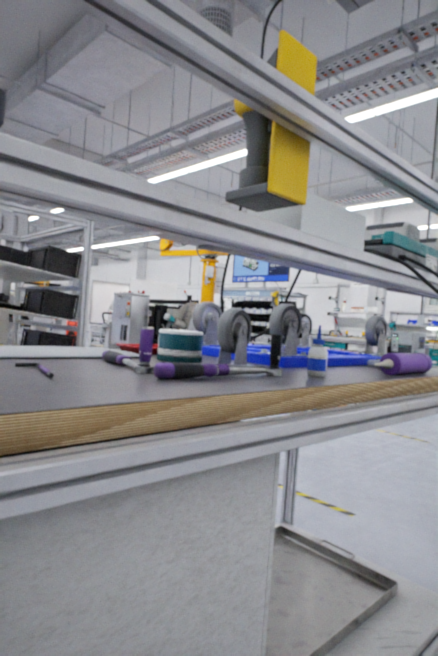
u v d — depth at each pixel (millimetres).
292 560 1425
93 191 397
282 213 782
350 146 687
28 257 2647
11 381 562
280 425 609
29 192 363
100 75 5224
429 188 924
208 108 7293
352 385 819
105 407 466
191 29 473
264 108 582
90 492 414
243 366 784
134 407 491
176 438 499
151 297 9596
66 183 380
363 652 1043
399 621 1166
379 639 1091
